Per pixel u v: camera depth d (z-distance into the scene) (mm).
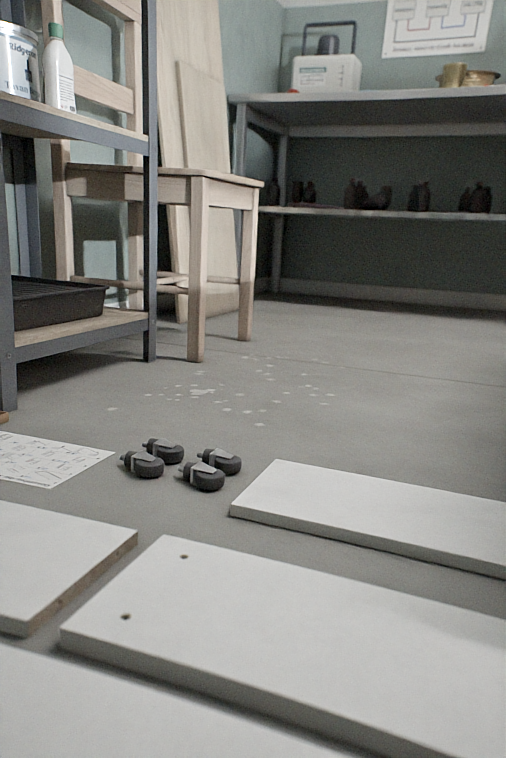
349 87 2828
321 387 1408
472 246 2983
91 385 1316
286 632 533
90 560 628
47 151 1661
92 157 1833
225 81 2570
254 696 474
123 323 1421
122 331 1421
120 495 811
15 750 416
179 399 1251
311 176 3163
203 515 768
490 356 1873
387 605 579
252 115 2675
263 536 726
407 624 555
